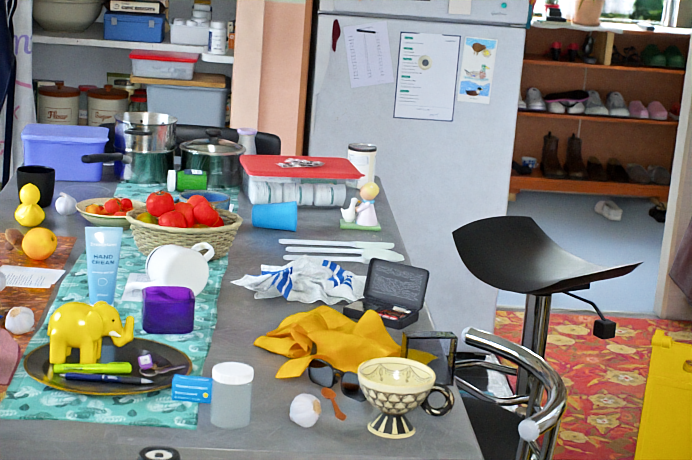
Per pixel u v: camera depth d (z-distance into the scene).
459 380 3.625
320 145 4.862
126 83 5.180
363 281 2.858
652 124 7.906
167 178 3.496
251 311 2.643
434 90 4.835
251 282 2.777
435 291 5.024
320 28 4.721
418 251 4.981
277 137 3.785
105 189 3.472
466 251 3.706
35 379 2.197
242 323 2.572
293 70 4.457
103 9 5.162
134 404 2.163
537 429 2.147
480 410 3.016
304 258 2.924
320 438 2.093
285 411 2.184
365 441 2.095
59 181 3.517
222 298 2.706
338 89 4.815
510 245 3.749
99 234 2.499
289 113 4.492
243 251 3.031
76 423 2.079
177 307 2.630
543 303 3.645
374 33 4.769
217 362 2.369
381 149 4.878
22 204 3.105
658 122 7.602
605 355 5.314
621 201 7.891
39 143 4.833
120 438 2.039
